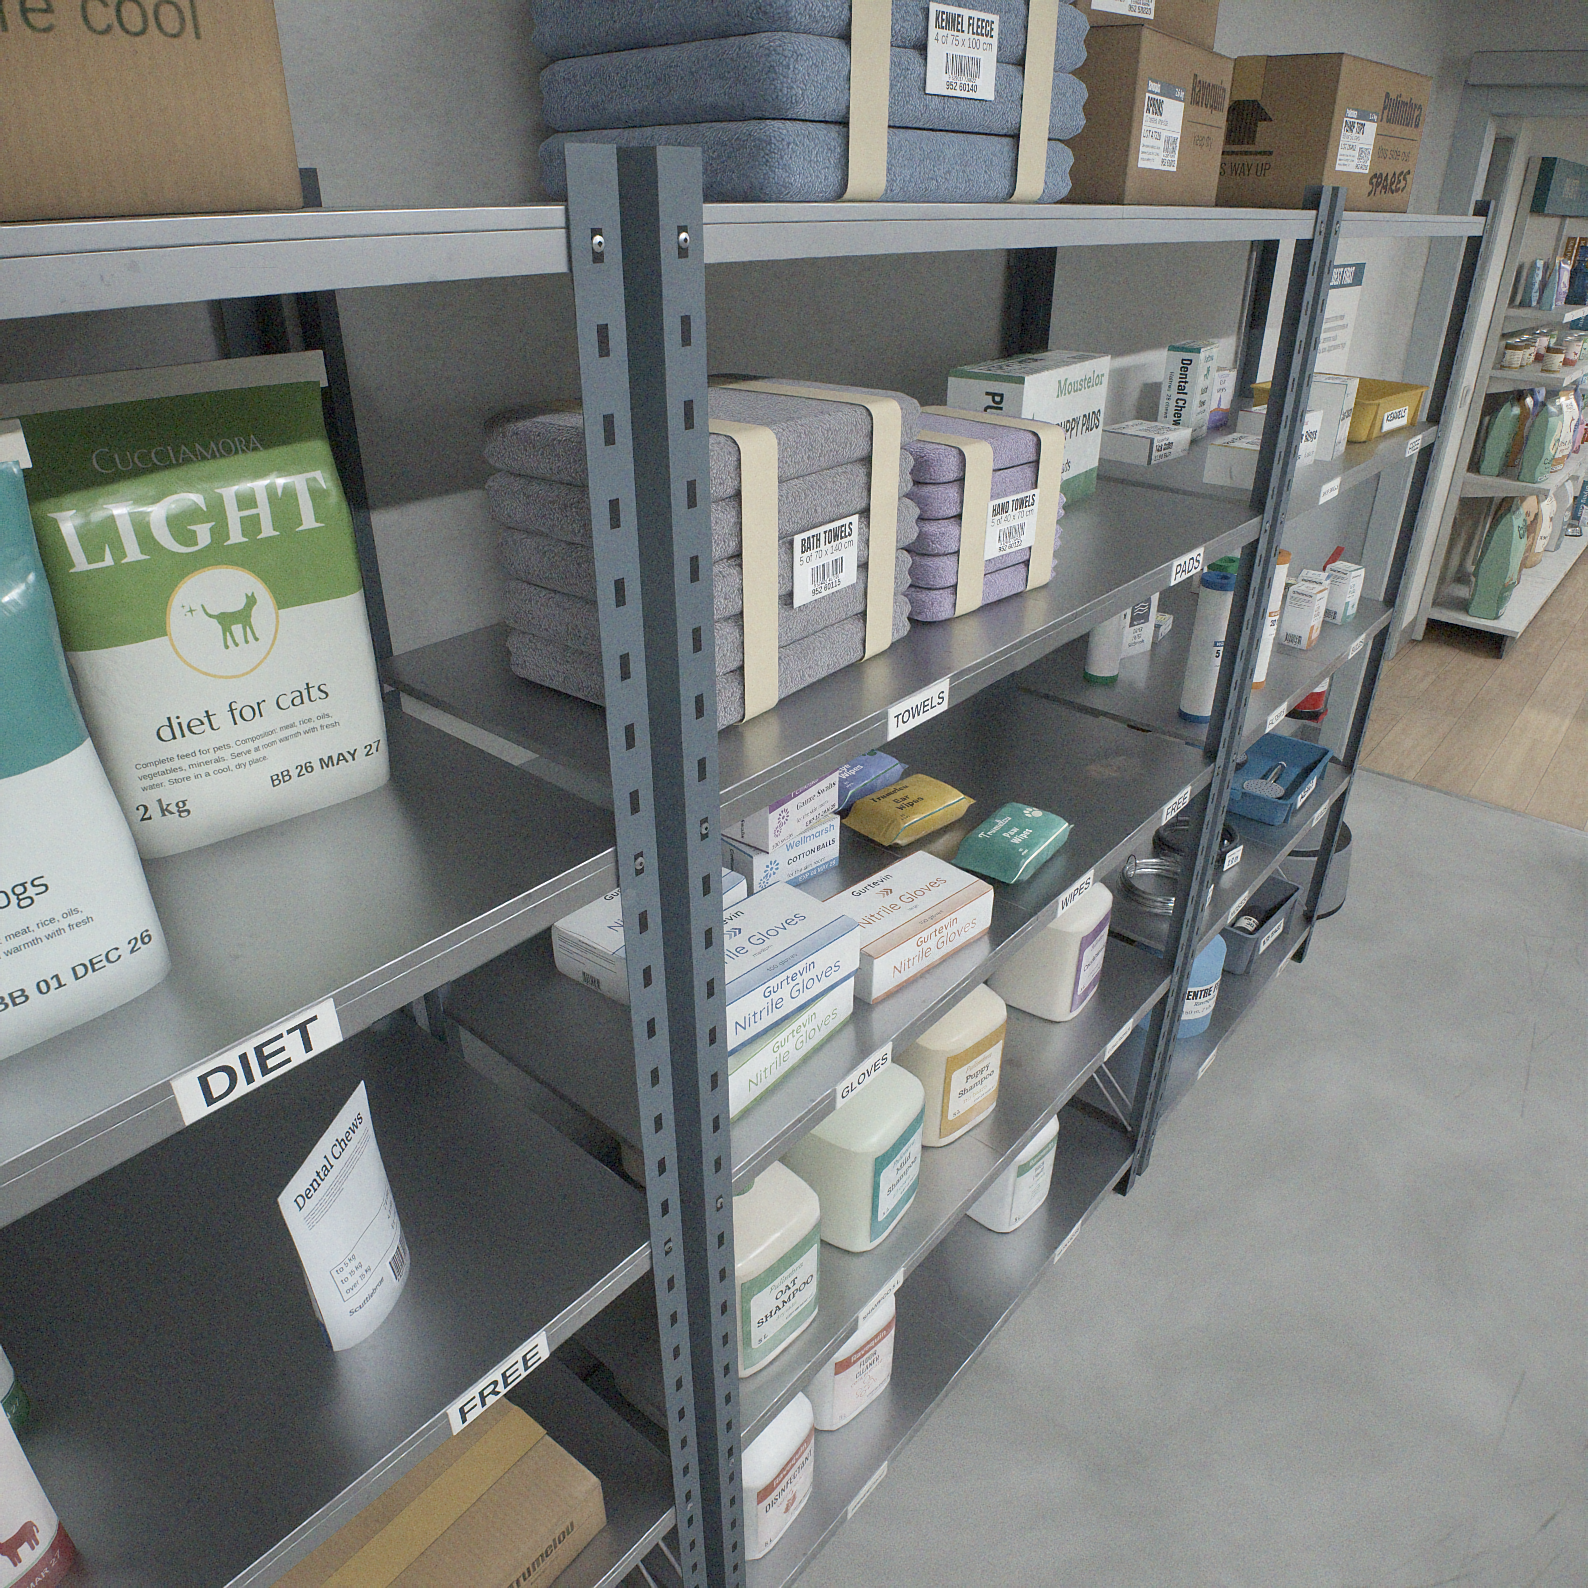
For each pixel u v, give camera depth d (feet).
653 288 2.172
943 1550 5.417
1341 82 5.130
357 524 3.386
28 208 1.547
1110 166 3.828
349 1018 2.147
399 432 3.450
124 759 2.389
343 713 2.668
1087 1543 5.437
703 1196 3.334
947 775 5.750
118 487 2.219
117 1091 1.856
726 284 4.274
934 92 2.850
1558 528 19.304
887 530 3.408
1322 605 7.294
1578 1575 5.209
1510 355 14.762
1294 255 4.863
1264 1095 8.237
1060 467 4.028
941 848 5.116
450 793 2.794
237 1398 2.740
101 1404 2.711
